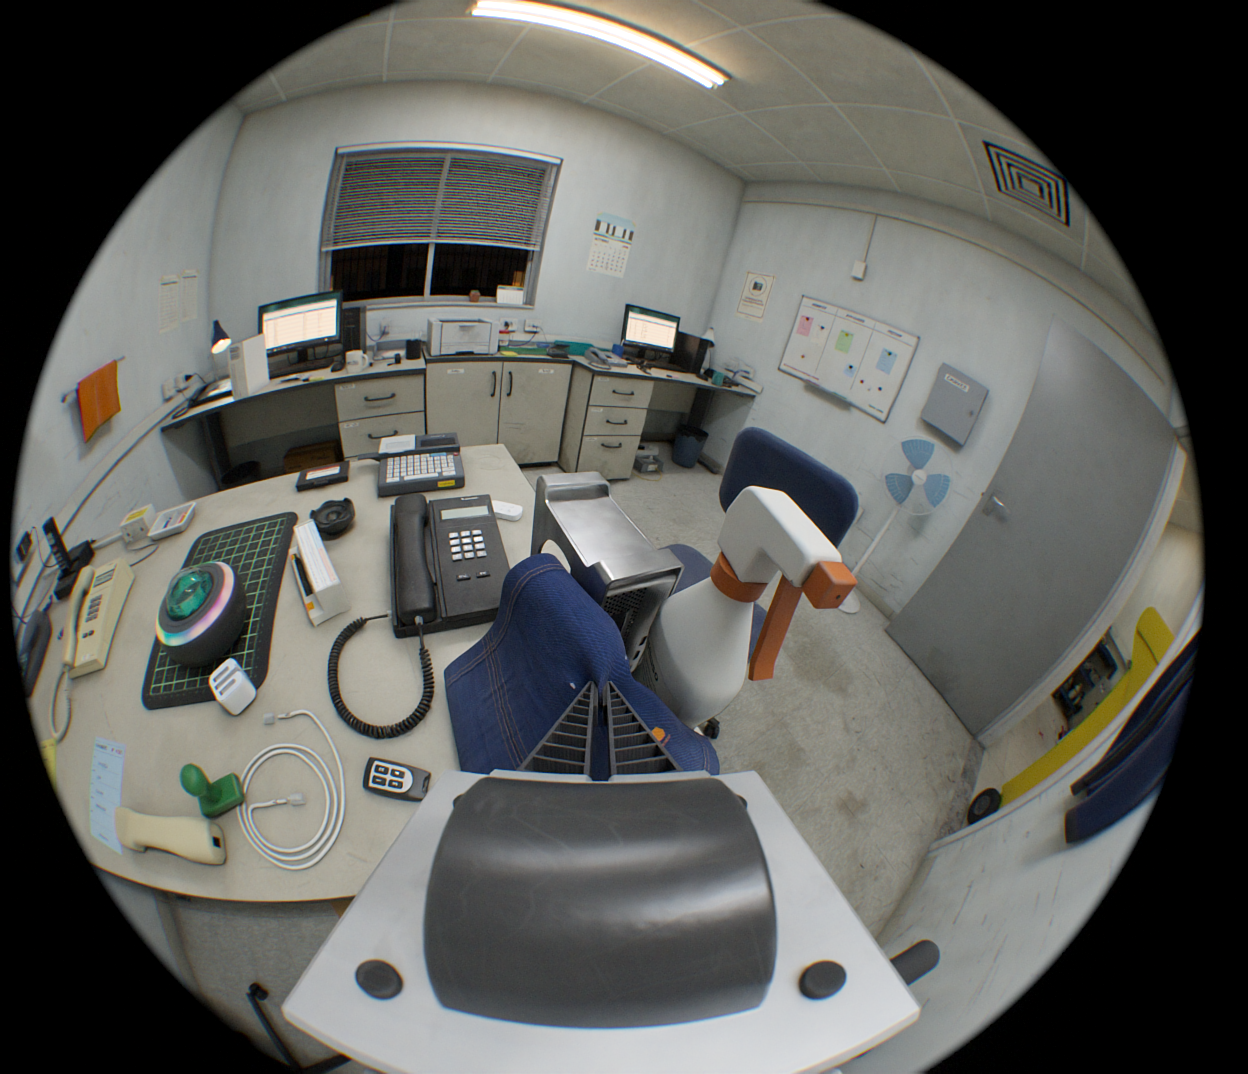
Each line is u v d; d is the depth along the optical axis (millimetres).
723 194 1735
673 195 1659
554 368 1854
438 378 1570
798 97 461
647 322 2172
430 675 333
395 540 411
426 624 358
